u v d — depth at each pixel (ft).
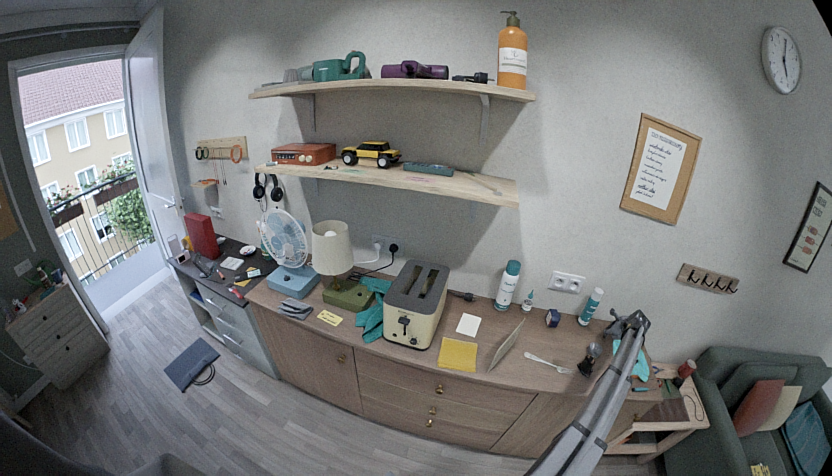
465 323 3.297
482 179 2.845
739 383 1.779
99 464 1.815
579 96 2.245
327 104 3.275
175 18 3.177
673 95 1.723
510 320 3.344
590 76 2.087
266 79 3.349
